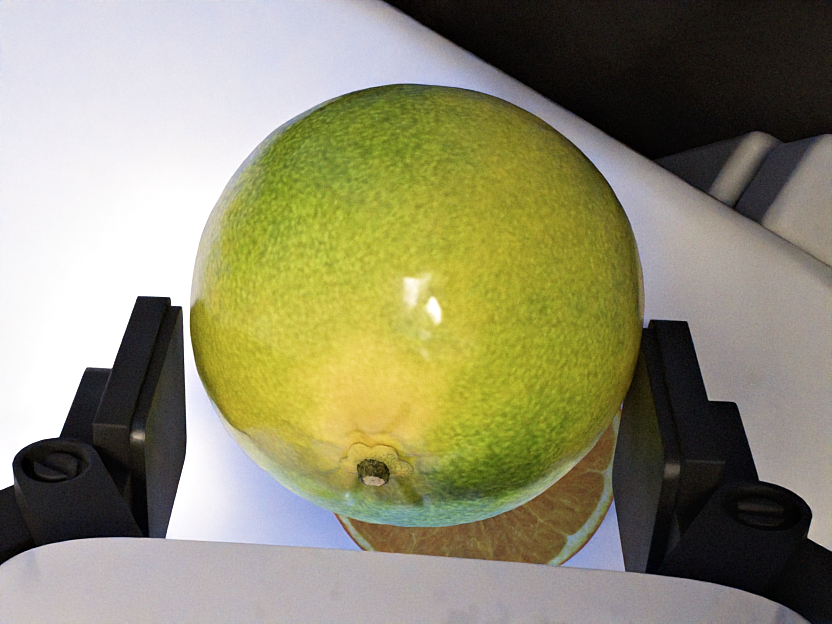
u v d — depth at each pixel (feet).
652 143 2.896
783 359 1.212
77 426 0.722
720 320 1.214
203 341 0.737
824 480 1.218
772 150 1.420
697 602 0.538
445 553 1.158
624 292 0.700
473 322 0.660
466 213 0.663
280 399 0.704
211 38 1.235
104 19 1.243
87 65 1.249
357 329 0.673
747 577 0.583
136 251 1.261
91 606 0.543
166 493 0.762
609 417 0.725
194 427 1.273
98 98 1.251
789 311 1.207
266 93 1.235
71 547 0.580
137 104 1.248
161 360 0.728
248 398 0.719
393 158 0.677
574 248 0.680
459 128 0.687
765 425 1.219
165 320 0.760
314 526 1.270
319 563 0.563
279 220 0.690
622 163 1.213
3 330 1.282
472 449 0.690
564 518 1.145
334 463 0.716
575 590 0.544
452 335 0.661
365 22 1.221
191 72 1.240
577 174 0.698
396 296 0.662
